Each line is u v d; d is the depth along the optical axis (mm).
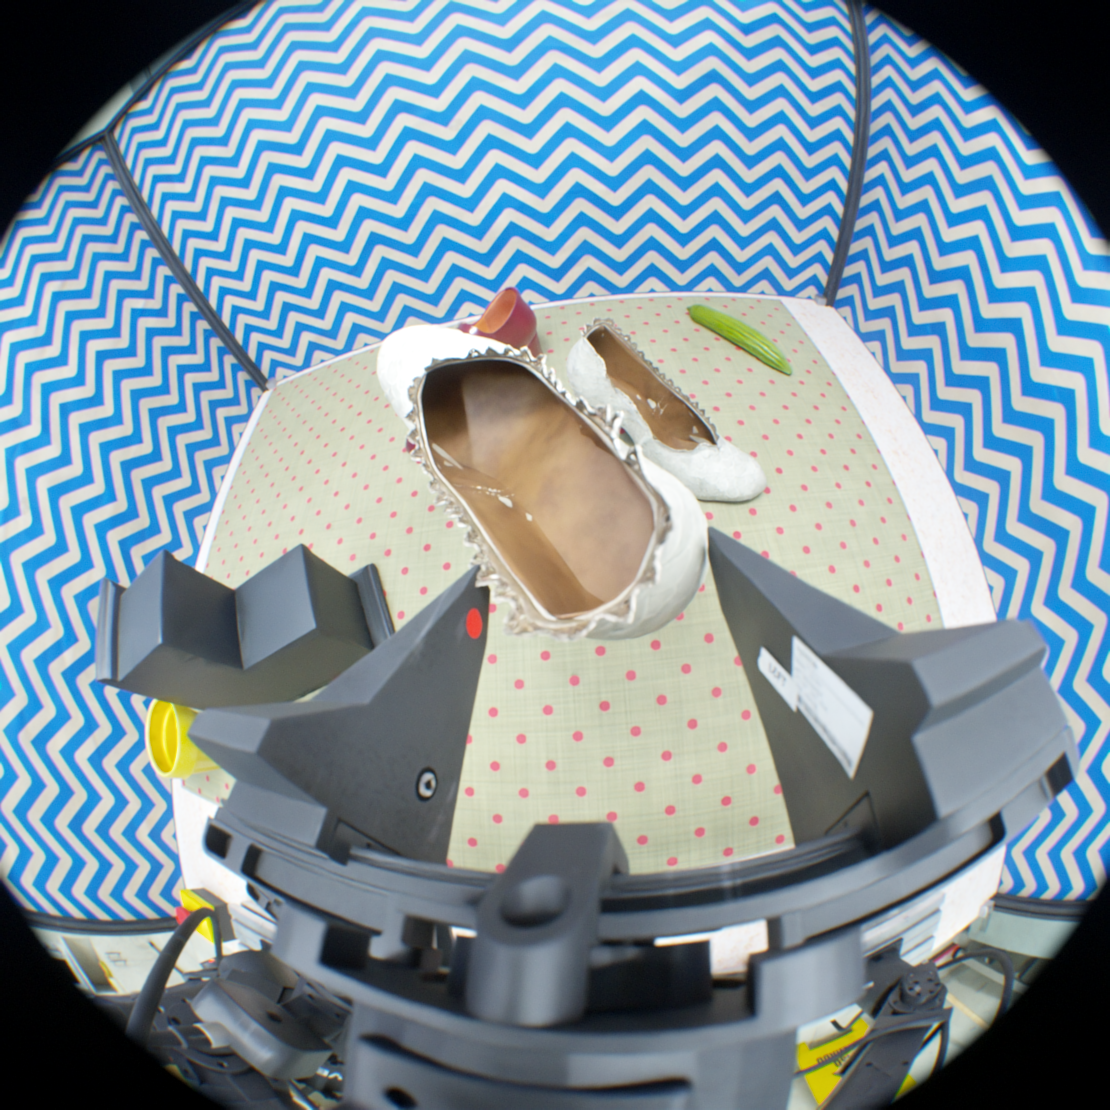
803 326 517
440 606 95
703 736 316
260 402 655
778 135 267
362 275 505
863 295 435
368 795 60
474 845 301
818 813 51
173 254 308
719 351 502
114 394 293
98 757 222
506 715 349
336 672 367
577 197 424
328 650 323
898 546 349
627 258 524
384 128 274
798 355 485
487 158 354
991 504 282
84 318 181
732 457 370
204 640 243
